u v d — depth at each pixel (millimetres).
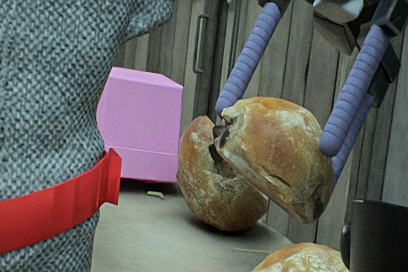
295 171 612
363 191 2810
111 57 391
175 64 4085
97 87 389
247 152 616
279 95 3313
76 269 389
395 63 748
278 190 615
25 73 367
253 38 698
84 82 382
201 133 771
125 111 865
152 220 794
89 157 388
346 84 627
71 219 378
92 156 390
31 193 364
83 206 384
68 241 382
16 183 364
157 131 879
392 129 2689
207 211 773
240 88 689
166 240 740
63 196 373
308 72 3132
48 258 376
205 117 786
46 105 371
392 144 2686
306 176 617
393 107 2689
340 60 2955
